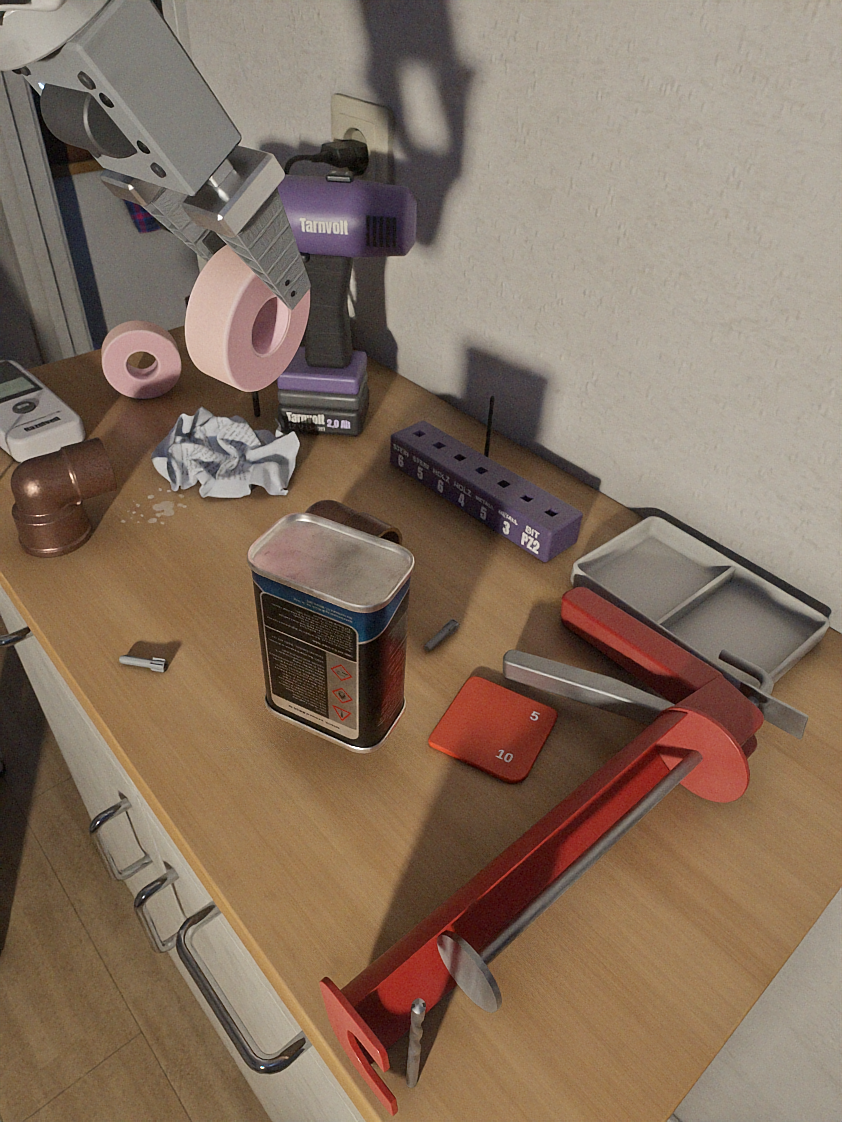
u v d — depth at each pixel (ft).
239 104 2.682
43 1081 3.449
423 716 1.526
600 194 1.762
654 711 1.424
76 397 2.412
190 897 2.027
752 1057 2.690
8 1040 3.567
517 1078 1.058
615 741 1.499
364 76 2.172
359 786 1.400
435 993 1.117
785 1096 2.636
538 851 1.256
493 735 1.482
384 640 1.184
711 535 1.919
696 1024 1.118
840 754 1.496
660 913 1.243
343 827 1.337
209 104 0.929
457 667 1.627
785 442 1.670
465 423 2.387
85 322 6.074
